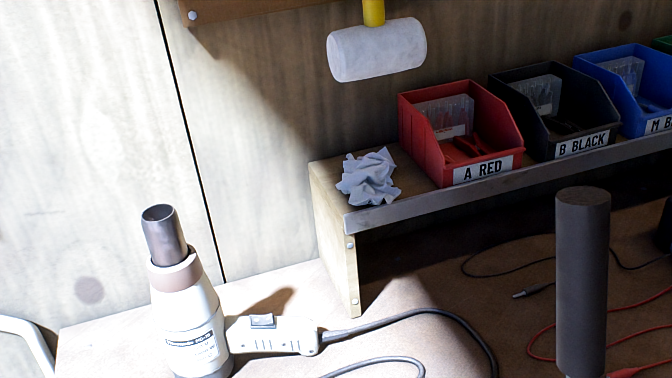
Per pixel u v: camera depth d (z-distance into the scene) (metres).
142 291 0.792
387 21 0.626
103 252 0.743
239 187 0.759
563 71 0.782
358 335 0.718
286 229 0.816
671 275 0.759
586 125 0.765
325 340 0.693
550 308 0.728
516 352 0.674
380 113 0.771
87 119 0.654
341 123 0.760
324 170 0.745
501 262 0.810
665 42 0.842
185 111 0.686
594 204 0.289
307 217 0.818
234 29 0.656
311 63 0.705
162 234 0.561
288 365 0.687
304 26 0.680
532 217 0.893
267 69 0.691
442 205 0.672
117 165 0.692
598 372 0.328
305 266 0.841
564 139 0.686
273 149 0.747
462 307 0.743
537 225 0.875
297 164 0.769
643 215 0.872
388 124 0.783
